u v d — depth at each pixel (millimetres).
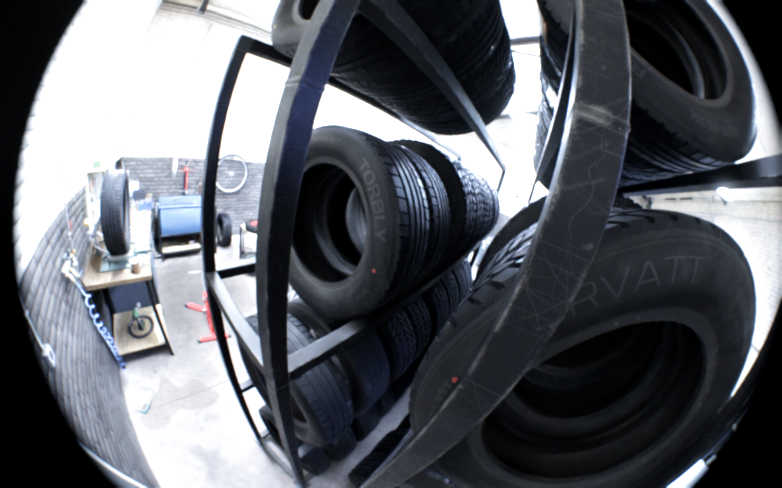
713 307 61
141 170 1755
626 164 370
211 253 532
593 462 178
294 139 237
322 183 783
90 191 579
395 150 582
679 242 94
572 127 103
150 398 612
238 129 3016
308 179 840
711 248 68
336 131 545
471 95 652
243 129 3098
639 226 124
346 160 541
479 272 585
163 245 2166
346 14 202
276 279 284
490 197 1380
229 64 377
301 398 508
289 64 520
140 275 856
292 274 703
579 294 147
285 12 406
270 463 786
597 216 101
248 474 618
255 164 3573
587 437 218
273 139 236
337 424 562
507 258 268
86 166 480
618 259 130
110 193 591
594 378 400
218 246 3096
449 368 214
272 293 285
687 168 192
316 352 444
